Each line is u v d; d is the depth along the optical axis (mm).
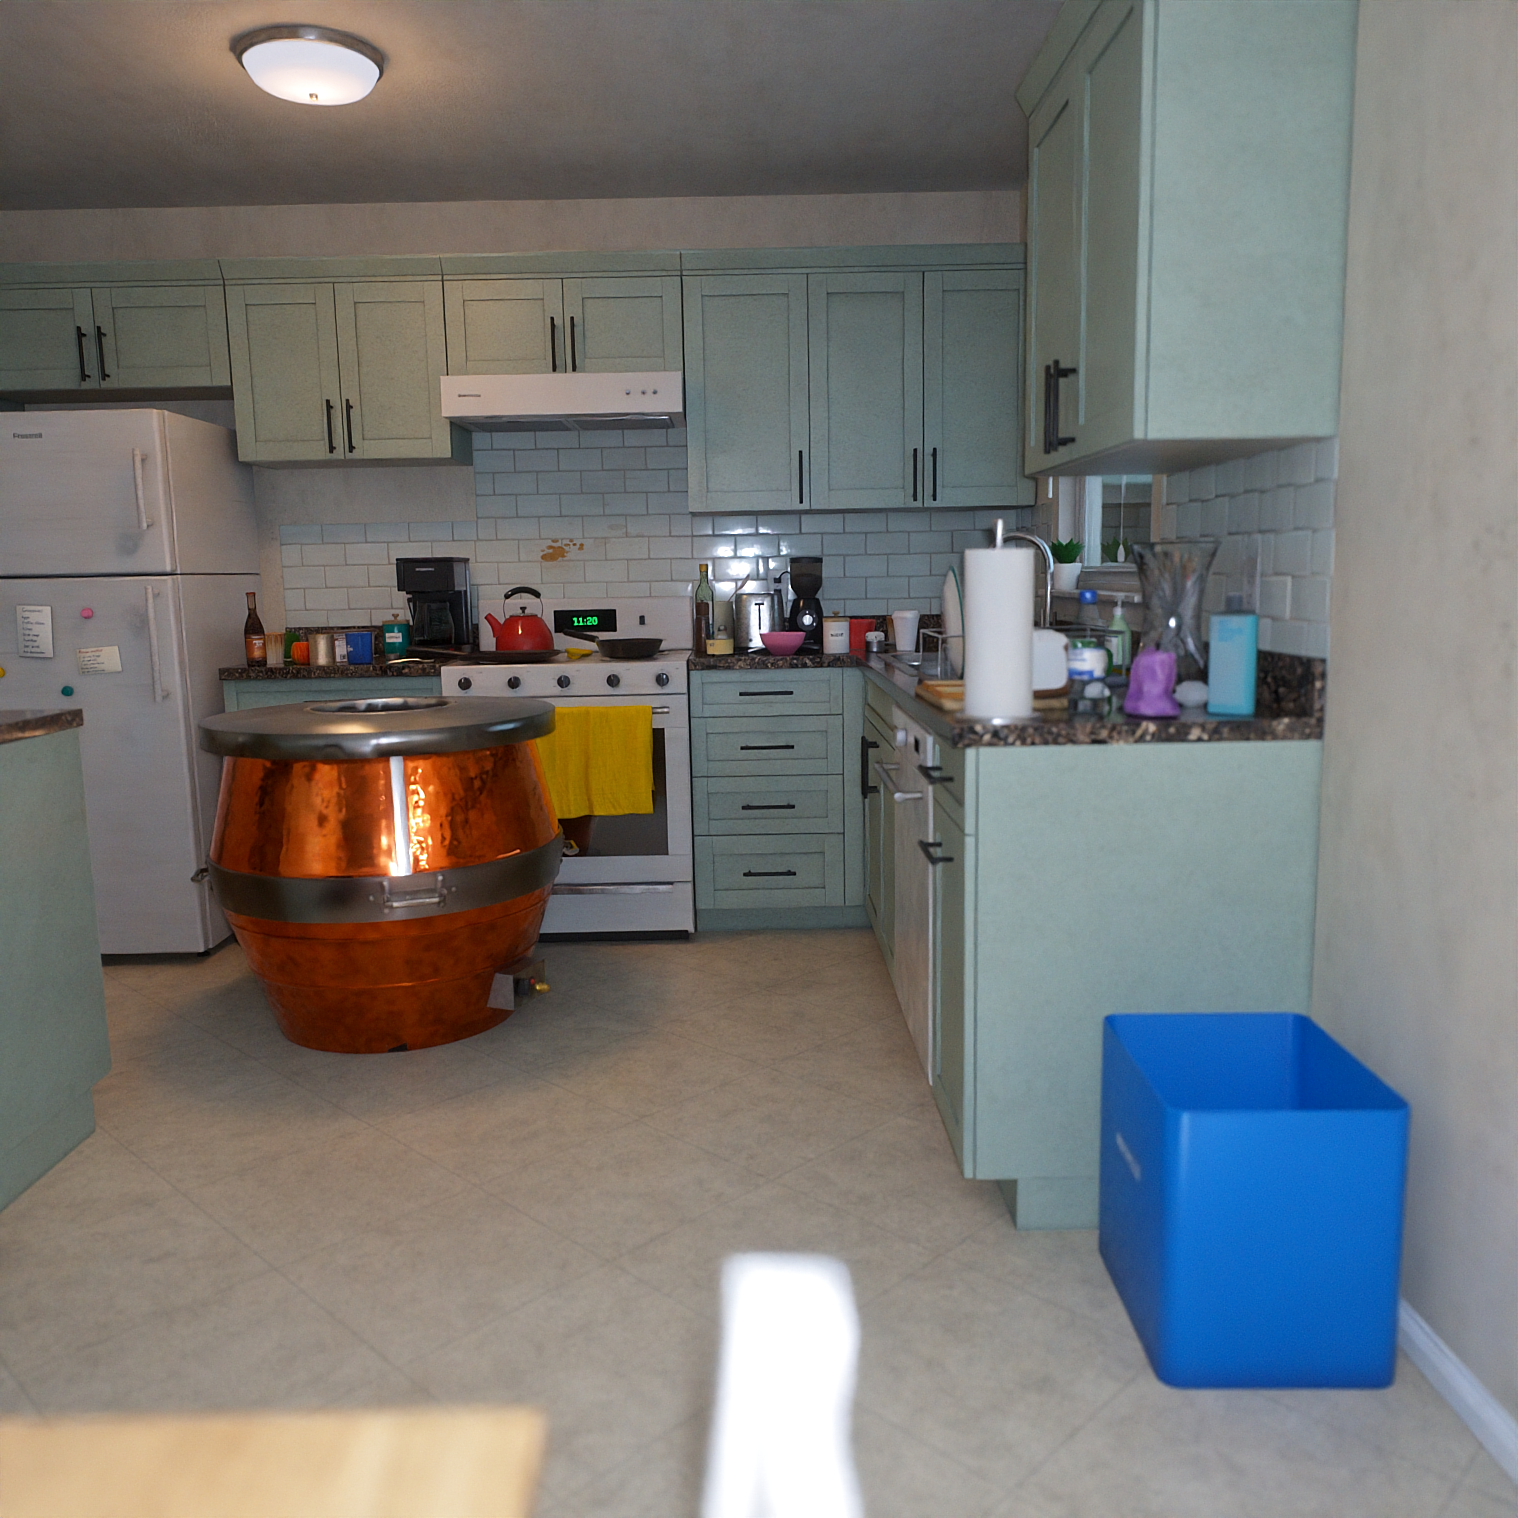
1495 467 1639
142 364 4116
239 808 3084
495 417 4040
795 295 4086
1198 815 2160
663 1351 1942
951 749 2295
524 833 3222
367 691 4007
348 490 4495
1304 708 2170
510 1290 2117
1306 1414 1769
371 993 3100
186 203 4308
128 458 3724
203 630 3998
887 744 3345
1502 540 1627
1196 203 2012
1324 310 2038
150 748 3852
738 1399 431
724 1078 2987
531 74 3262
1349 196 2014
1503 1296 1659
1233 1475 1654
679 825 3995
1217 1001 2209
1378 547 1945
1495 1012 1664
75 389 4138
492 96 3406
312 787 2996
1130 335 2075
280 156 3851
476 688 3934
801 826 4071
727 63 3218
